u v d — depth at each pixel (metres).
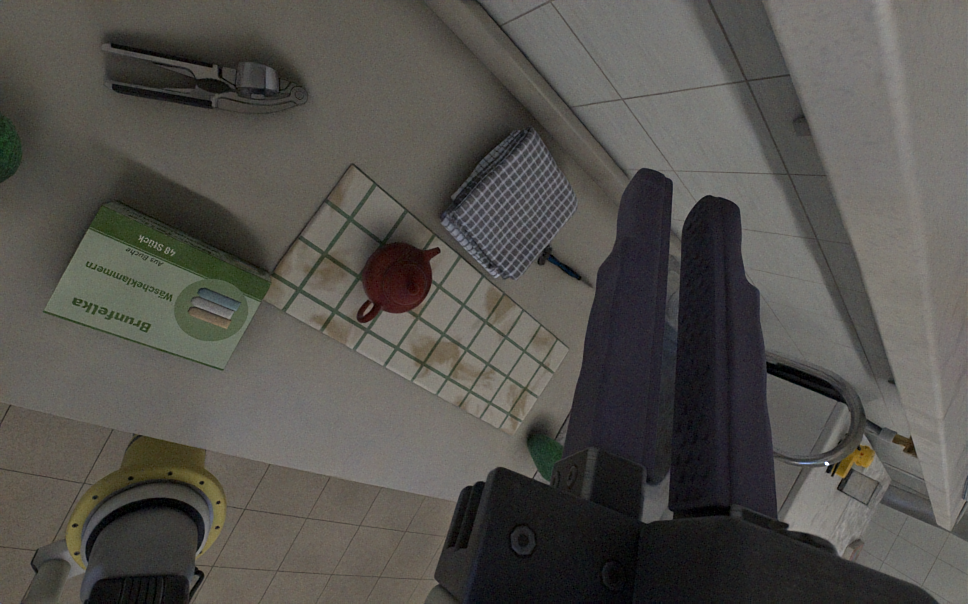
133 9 0.372
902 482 1.946
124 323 0.383
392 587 1.944
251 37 0.424
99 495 0.477
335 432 0.590
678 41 0.380
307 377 0.549
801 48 0.091
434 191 0.572
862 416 0.730
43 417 1.113
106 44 0.357
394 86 0.509
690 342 0.113
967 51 0.103
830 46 0.087
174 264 0.392
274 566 1.598
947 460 0.339
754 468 0.085
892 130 0.096
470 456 0.736
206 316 0.417
